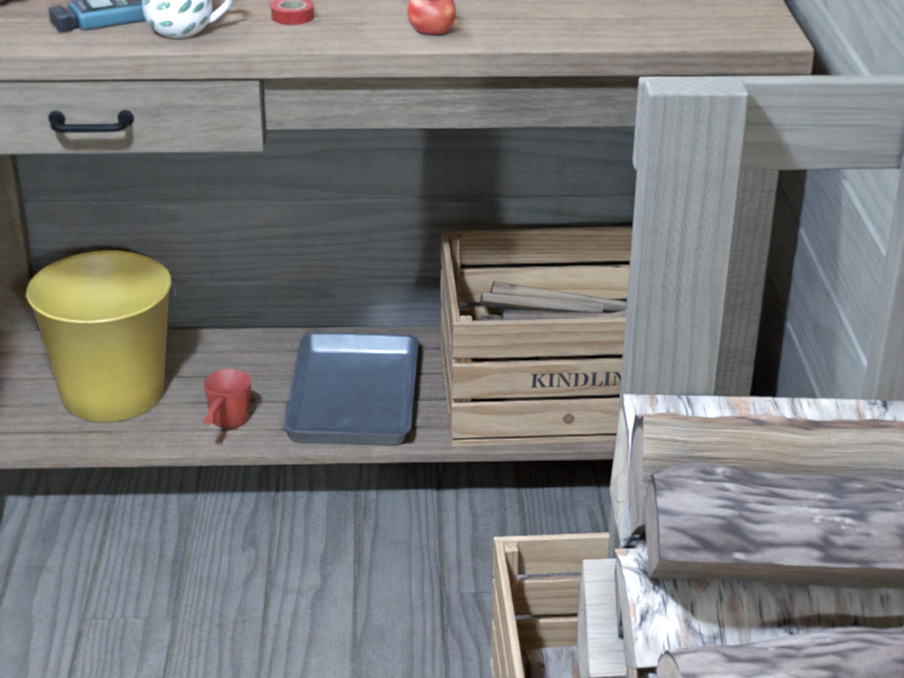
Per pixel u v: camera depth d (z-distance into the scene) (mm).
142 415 2719
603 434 2660
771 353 2674
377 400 2758
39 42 2209
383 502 2729
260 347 2907
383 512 2706
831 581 1338
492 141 2865
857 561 1279
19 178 2827
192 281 3000
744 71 2221
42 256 2955
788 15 2324
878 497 1317
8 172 2784
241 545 2628
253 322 3046
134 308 2791
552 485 2774
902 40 1971
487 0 2367
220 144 2258
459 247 2774
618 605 1583
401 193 2913
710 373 1572
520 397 2620
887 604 1348
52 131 2238
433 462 2829
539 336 2539
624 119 2283
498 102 2262
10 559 2595
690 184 1461
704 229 1486
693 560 1275
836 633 1276
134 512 2700
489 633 2452
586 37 2241
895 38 1998
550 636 2367
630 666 1437
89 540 2636
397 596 2523
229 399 2645
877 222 2081
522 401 2614
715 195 1468
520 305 2814
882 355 1569
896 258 1516
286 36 2236
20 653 2406
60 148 2252
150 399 2719
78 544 2627
